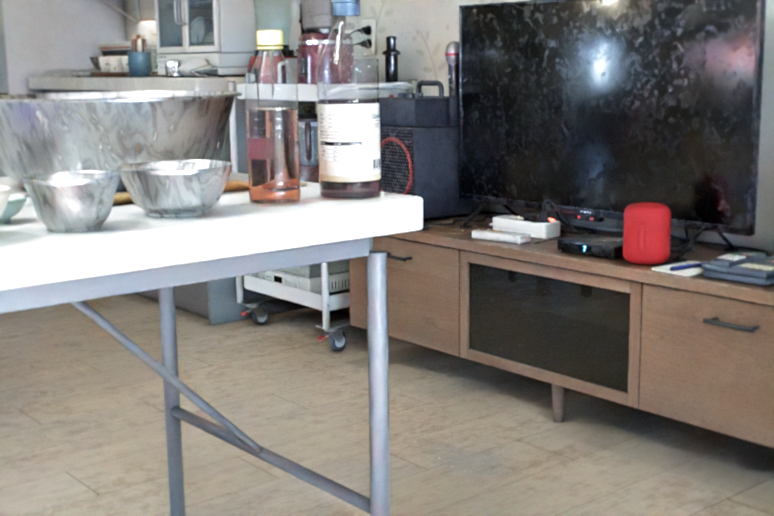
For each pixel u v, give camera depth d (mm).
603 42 2707
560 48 2817
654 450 2549
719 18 2444
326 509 2239
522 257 2681
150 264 1166
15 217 1279
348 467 2470
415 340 3066
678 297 2347
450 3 3367
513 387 3055
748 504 2234
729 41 2432
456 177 3202
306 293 3472
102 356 3442
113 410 2902
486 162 3083
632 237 2443
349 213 1331
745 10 2392
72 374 3246
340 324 3442
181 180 1223
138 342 3609
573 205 2851
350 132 1379
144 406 2932
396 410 2868
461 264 2876
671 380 2390
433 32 3444
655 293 2394
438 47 3435
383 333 1440
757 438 2238
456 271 2895
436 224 3100
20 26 4771
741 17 2401
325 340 3601
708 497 2273
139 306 4147
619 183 2723
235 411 2879
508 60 2966
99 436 2700
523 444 2601
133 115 1452
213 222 1216
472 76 3083
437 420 2784
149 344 3581
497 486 2347
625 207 2718
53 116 1438
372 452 1472
